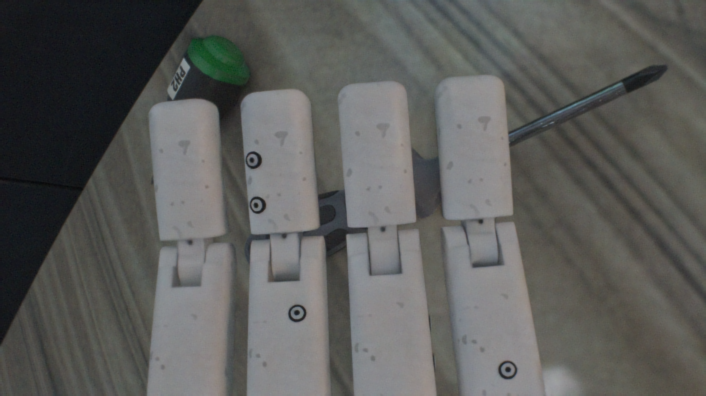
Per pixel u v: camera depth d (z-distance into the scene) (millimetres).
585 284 174
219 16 304
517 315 102
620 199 170
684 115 160
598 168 175
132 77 510
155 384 99
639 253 164
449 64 212
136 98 532
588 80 179
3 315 668
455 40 212
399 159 109
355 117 108
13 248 590
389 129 108
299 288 107
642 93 168
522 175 191
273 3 278
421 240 212
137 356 320
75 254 381
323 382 99
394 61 228
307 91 256
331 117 245
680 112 160
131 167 343
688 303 154
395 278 107
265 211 110
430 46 218
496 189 109
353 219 111
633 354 162
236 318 269
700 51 158
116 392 333
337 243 216
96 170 373
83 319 366
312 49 257
